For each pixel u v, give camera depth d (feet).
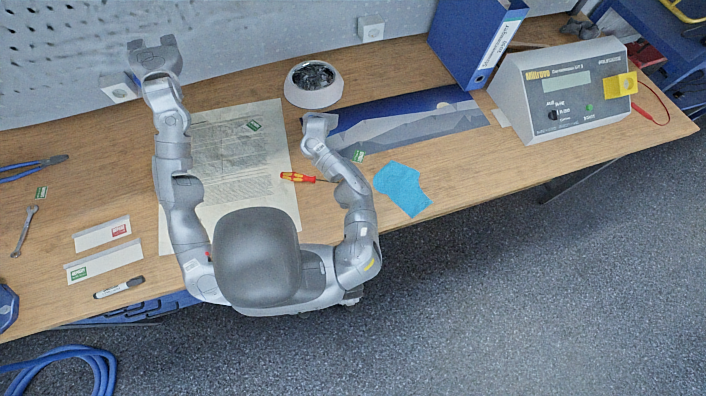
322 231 2.701
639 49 4.381
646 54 4.422
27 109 2.826
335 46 3.421
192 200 1.748
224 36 2.841
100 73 2.851
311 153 2.213
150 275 2.510
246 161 2.934
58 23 2.270
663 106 3.387
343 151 2.991
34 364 3.790
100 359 4.666
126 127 3.072
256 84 3.305
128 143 2.997
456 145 3.064
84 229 2.642
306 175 2.819
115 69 2.749
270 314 1.812
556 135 3.069
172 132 1.566
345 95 3.264
